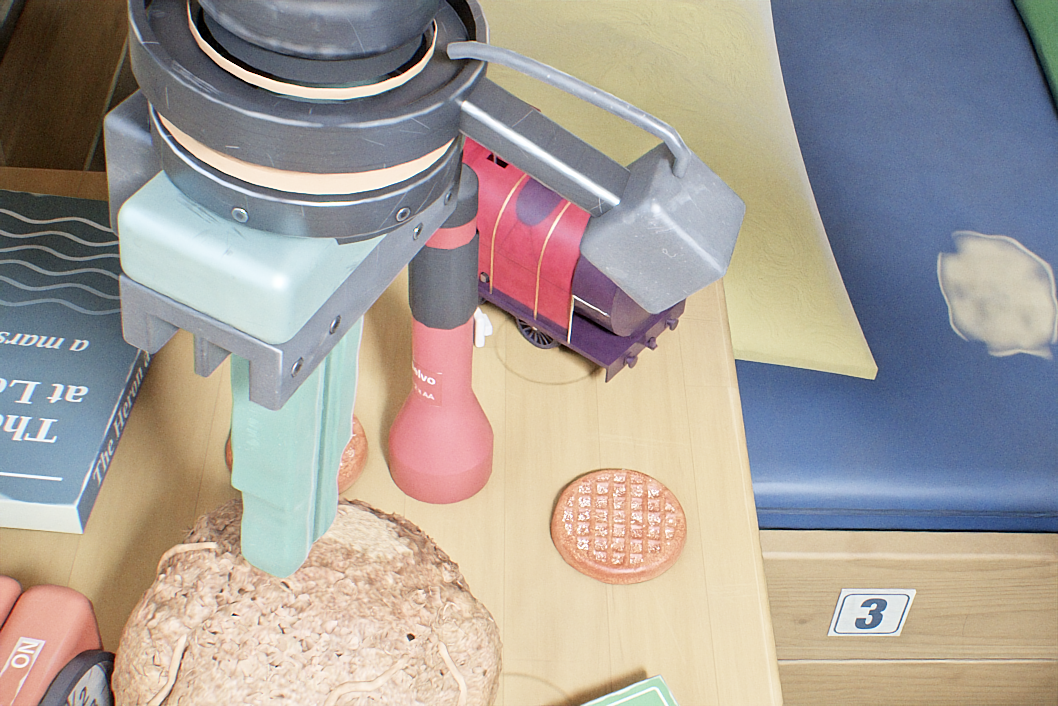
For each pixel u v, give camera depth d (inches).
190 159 11.62
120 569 23.84
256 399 12.62
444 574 19.95
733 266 45.93
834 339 46.28
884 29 64.76
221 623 18.13
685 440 27.65
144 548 24.19
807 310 46.24
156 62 10.97
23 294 26.73
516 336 28.88
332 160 11.21
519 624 24.26
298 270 11.77
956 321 51.88
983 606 47.28
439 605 19.47
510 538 25.45
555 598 24.72
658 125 11.63
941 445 47.62
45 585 19.54
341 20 10.84
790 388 48.27
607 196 12.00
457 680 19.45
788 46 62.71
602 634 24.37
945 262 54.01
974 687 50.91
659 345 29.31
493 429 27.12
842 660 49.03
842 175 56.74
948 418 48.51
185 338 27.54
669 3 52.56
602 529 25.51
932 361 50.26
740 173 47.59
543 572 25.06
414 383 24.51
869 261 53.34
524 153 11.90
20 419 24.75
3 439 24.41
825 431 47.19
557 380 28.23
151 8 11.64
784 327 45.99
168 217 11.73
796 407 47.72
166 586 18.69
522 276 27.04
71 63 41.43
